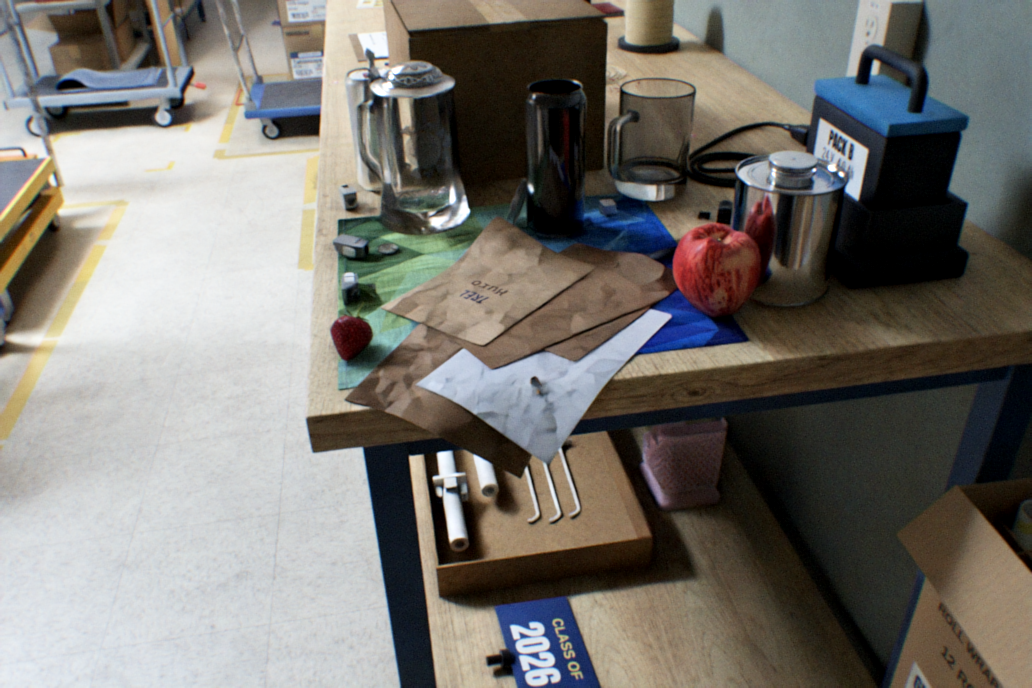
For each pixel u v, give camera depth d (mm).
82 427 2187
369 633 1626
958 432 1075
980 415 921
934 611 842
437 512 1605
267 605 1688
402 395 733
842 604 1432
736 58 1597
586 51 1072
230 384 2331
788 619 1384
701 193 1085
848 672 1298
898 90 880
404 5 1137
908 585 1227
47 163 2971
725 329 811
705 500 1602
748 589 1437
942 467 1116
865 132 839
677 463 1544
